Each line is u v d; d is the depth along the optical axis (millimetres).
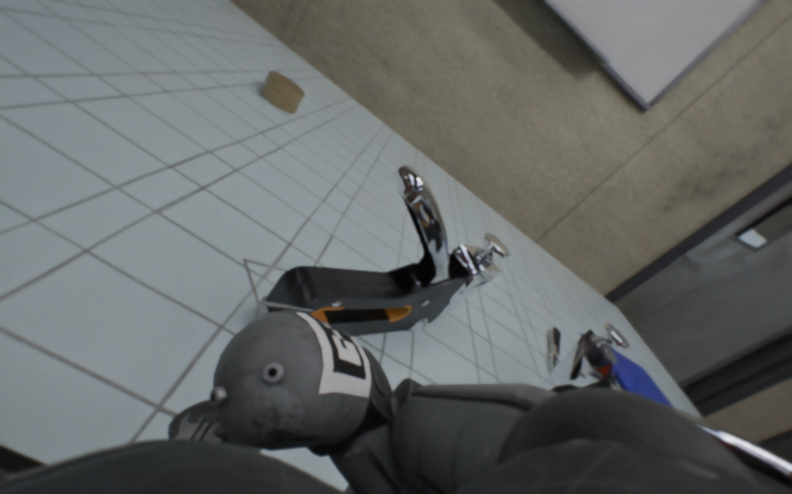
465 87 1088
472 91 1091
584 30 974
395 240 421
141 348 161
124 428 137
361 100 1140
